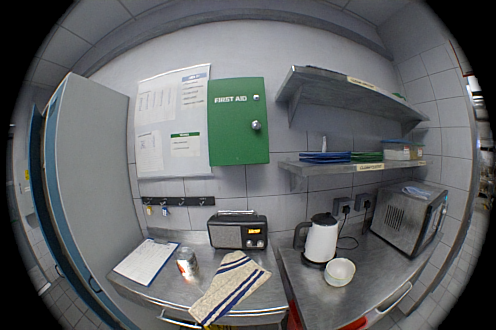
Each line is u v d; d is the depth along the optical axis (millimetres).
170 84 559
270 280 392
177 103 576
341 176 668
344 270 403
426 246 269
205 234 663
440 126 302
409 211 369
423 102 408
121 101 502
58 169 170
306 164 425
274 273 424
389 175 687
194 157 612
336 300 296
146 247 523
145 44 513
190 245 603
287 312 752
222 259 515
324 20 488
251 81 470
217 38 547
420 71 312
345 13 502
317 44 566
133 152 609
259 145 502
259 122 463
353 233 681
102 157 418
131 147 605
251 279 393
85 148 311
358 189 684
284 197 668
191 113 586
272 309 272
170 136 594
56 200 175
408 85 500
